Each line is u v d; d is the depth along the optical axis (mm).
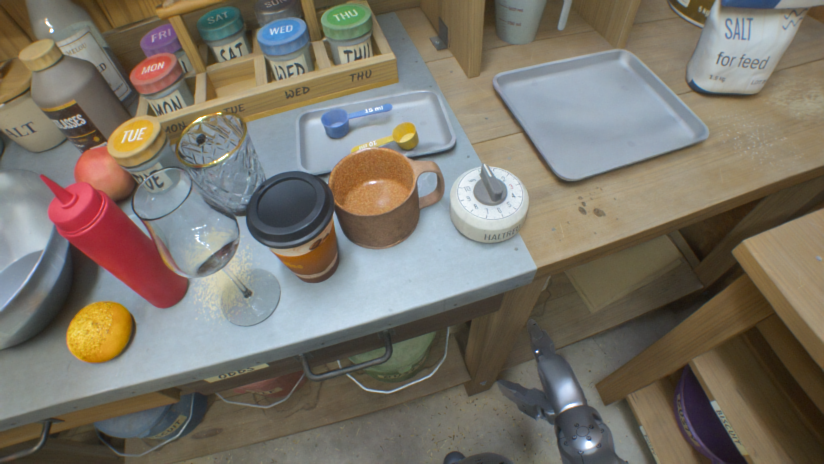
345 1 726
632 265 1116
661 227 482
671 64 646
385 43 631
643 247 1142
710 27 529
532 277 468
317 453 1115
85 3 604
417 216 483
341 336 443
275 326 435
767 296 495
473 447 1100
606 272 1109
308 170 530
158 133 489
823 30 688
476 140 567
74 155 614
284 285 461
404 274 460
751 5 480
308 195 383
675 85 615
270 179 394
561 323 1077
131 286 402
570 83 622
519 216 448
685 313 1260
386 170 502
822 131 543
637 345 1219
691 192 496
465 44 607
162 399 522
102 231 336
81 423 521
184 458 935
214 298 457
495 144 561
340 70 598
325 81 604
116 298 463
